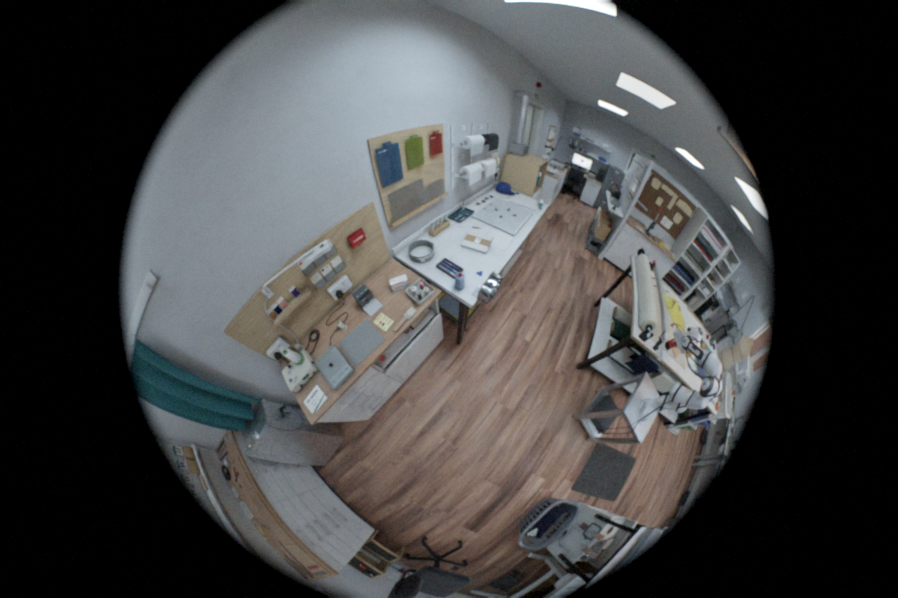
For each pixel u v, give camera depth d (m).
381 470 1.076
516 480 0.994
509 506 0.819
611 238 2.194
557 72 1.011
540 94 1.555
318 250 0.697
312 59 0.189
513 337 1.859
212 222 0.279
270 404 0.747
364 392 0.994
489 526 0.687
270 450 0.546
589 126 2.636
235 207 0.353
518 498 0.864
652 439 0.783
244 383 0.600
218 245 0.341
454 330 1.929
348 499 0.811
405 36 0.315
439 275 1.203
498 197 1.851
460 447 1.243
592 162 3.316
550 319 1.959
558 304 2.073
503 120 1.398
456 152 1.238
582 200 3.796
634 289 1.075
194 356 0.266
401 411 1.443
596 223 2.595
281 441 0.645
